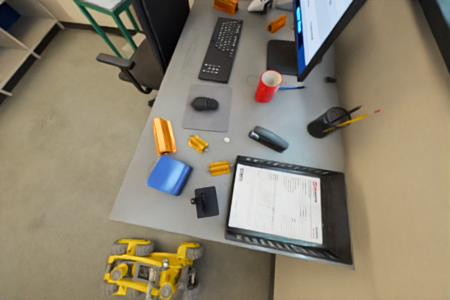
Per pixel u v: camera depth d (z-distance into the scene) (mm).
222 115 530
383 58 461
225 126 515
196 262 1000
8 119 1375
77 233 1061
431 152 315
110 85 1499
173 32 705
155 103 553
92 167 1220
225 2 707
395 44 431
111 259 917
